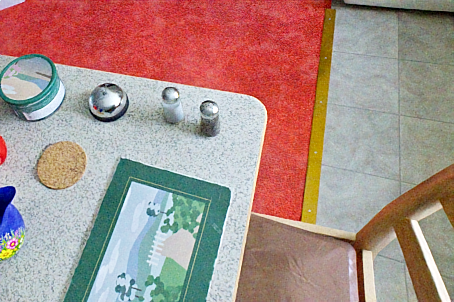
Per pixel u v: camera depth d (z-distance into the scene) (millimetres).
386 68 1665
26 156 892
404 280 1261
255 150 800
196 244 719
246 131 826
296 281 893
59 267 746
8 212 715
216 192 764
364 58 1711
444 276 1256
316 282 885
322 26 1845
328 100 1635
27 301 724
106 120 892
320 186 1455
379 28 1779
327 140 1544
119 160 839
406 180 1413
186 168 806
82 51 2041
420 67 1640
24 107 896
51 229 789
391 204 790
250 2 2009
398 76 1635
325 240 928
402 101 1574
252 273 918
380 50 1717
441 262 1274
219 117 855
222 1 2048
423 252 736
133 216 768
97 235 761
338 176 1462
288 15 1918
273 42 1847
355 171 1461
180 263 707
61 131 911
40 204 823
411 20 1771
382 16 1812
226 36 1918
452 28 1713
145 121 884
